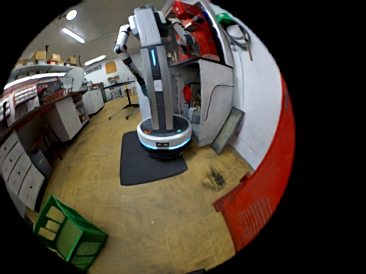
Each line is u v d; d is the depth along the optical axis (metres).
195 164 0.728
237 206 0.173
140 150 1.008
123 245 0.263
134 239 0.306
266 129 0.285
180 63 0.681
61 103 1.126
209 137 0.856
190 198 0.494
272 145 0.076
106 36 1.634
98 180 0.730
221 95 0.603
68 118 1.333
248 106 0.454
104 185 0.683
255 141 0.430
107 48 2.629
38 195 0.377
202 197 0.472
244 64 0.291
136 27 0.378
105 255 0.165
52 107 0.950
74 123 1.517
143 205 0.517
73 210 0.397
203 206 0.414
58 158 1.079
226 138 0.675
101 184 0.692
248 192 0.141
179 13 0.266
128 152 1.008
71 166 0.910
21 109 0.442
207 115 0.692
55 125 1.154
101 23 0.850
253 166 0.434
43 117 1.005
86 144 1.310
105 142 1.269
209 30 0.326
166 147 0.712
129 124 1.655
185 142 0.736
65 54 1.493
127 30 0.432
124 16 0.808
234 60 0.376
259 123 0.362
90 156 1.043
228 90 0.579
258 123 0.374
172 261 0.130
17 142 0.267
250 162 0.482
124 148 1.081
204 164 0.701
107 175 0.775
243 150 0.589
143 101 1.093
